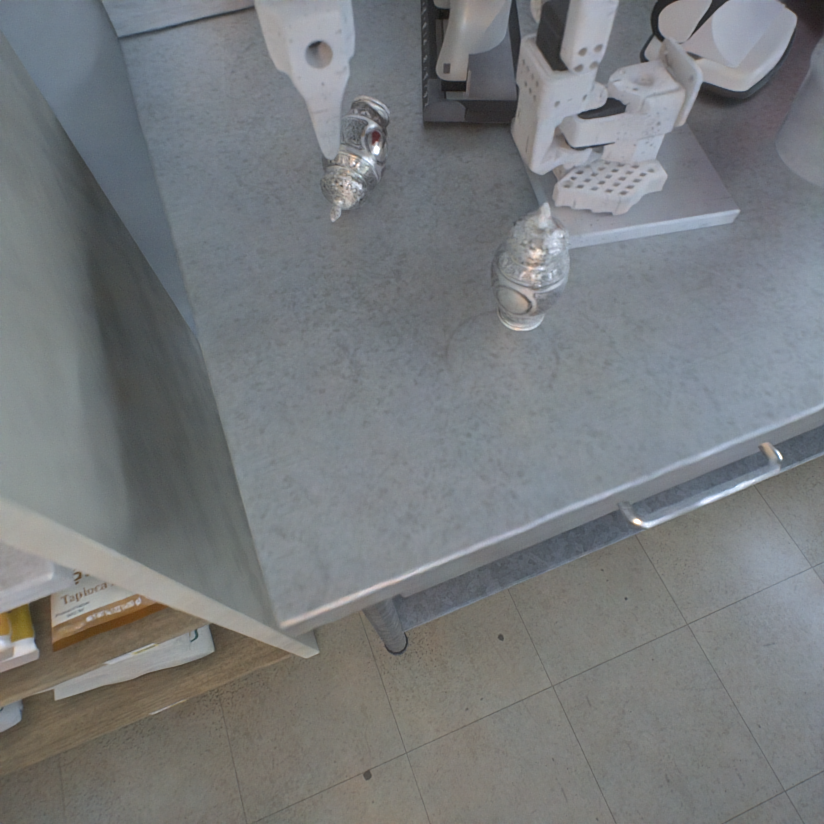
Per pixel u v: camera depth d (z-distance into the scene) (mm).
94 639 699
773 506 1256
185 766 1060
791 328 415
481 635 1150
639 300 429
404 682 1115
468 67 498
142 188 768
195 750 1071
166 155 514
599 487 364
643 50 550
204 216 479
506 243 359
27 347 379
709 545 1221
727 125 515
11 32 576
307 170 501
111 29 605
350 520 358
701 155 478
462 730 1076
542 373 402
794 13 589
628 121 417
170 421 663
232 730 1084
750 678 1104
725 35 516
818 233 455
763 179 483
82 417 425
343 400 396
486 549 357
